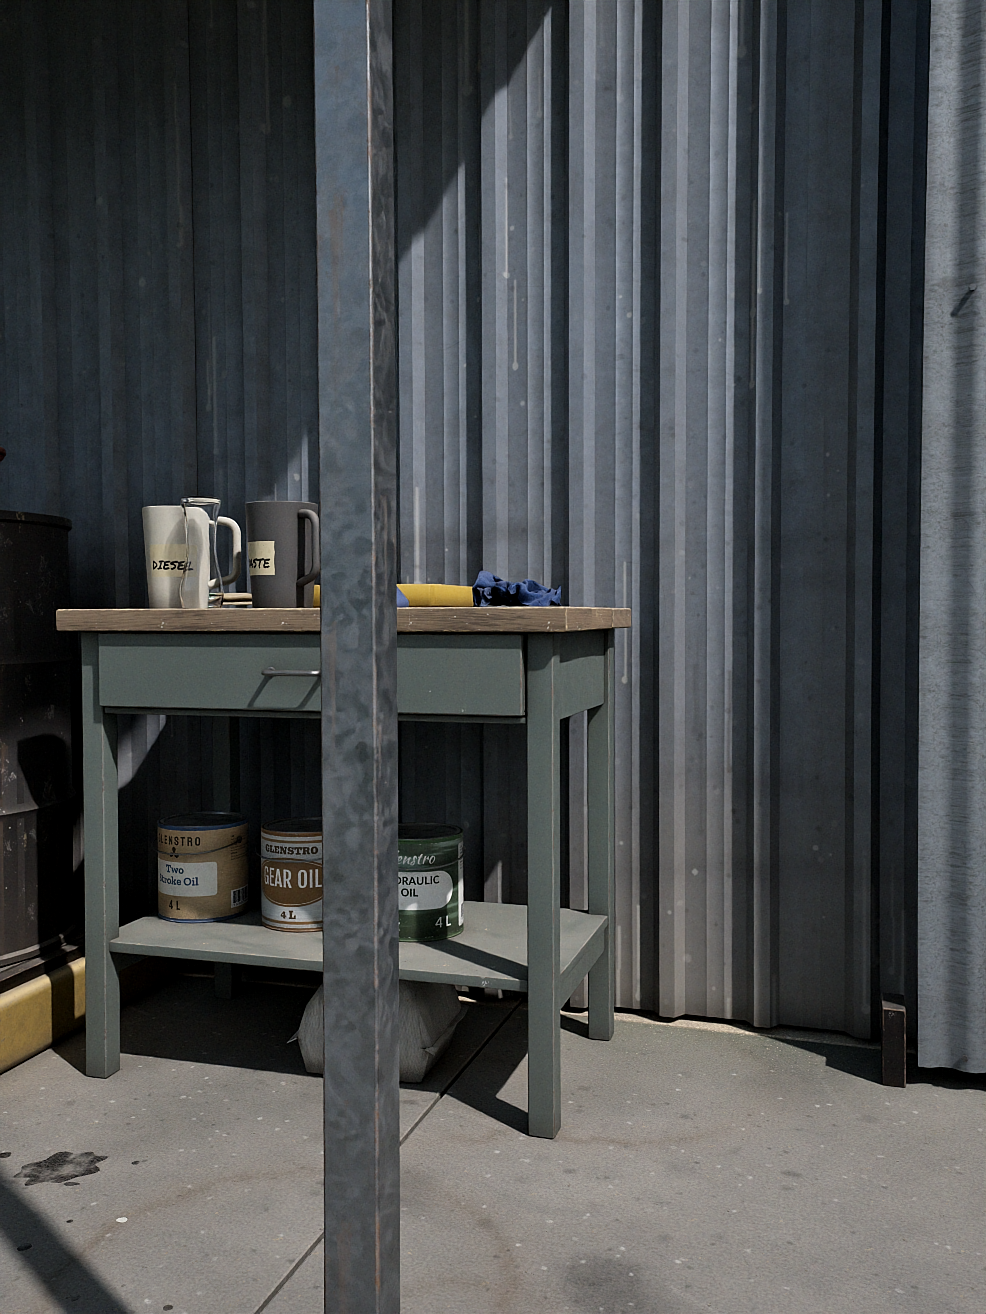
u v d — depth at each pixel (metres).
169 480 2.740
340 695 0.944
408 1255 1.546
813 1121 1.945
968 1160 1.813
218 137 2.671
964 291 2.017
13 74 2.829
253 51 2.611
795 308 2.298
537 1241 1.578
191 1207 1.674
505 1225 1.619
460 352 2.510
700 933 2.397
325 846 0.952
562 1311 1.424
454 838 2.144
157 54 2.709
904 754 2.263
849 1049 2.261
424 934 2.113
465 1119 1.951
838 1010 2.319
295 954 2.042
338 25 0.924
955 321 2.027
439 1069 2.163
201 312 2.700
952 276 2.026
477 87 2.480
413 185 2.507
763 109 2.277
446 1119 1.952
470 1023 2.401
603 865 2.289
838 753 2.301
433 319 2.528
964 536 2.026
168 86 2.670
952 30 2.013
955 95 2.016
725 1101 2.021
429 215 2.523
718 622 2.364
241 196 2.626
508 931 2.180
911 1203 1.682
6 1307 1.445
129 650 2.067
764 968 2.331
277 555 2.066
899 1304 1.442
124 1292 1.471
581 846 2.438
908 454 2.242
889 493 2.256
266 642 1.984
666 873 2.385
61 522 2.386
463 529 2.523
